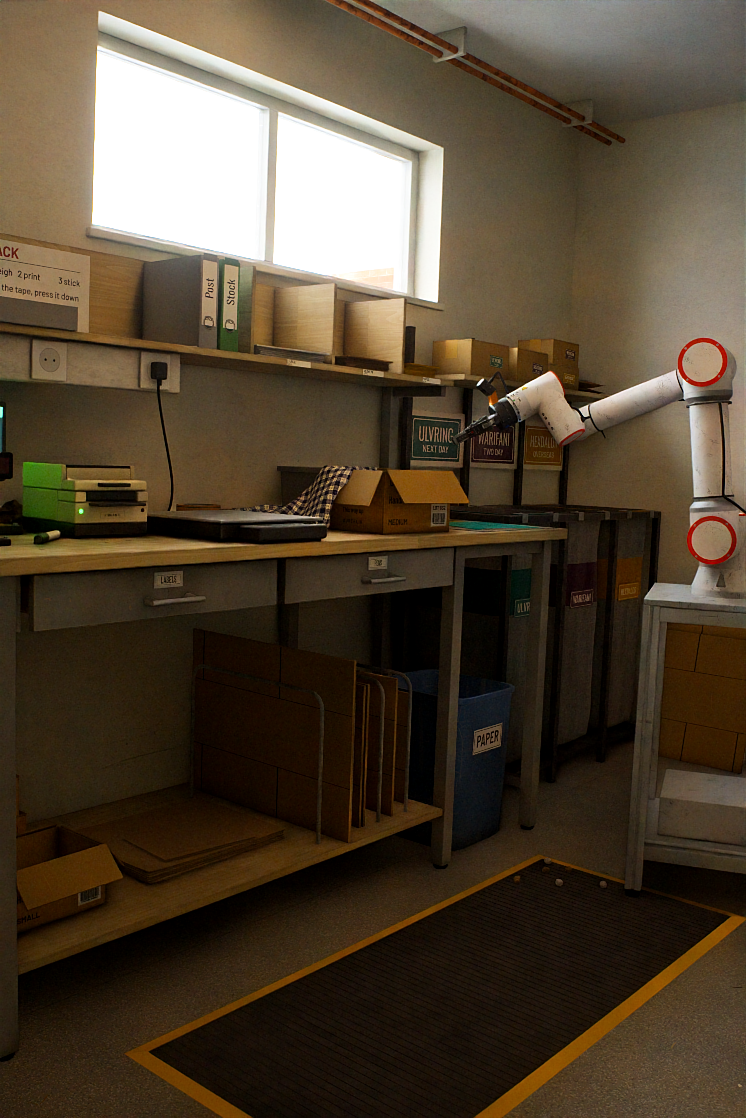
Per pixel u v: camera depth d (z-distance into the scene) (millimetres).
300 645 3260
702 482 2532
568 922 2482
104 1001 2049
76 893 1983
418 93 3455
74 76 2488
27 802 2570
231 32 2838
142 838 2408
